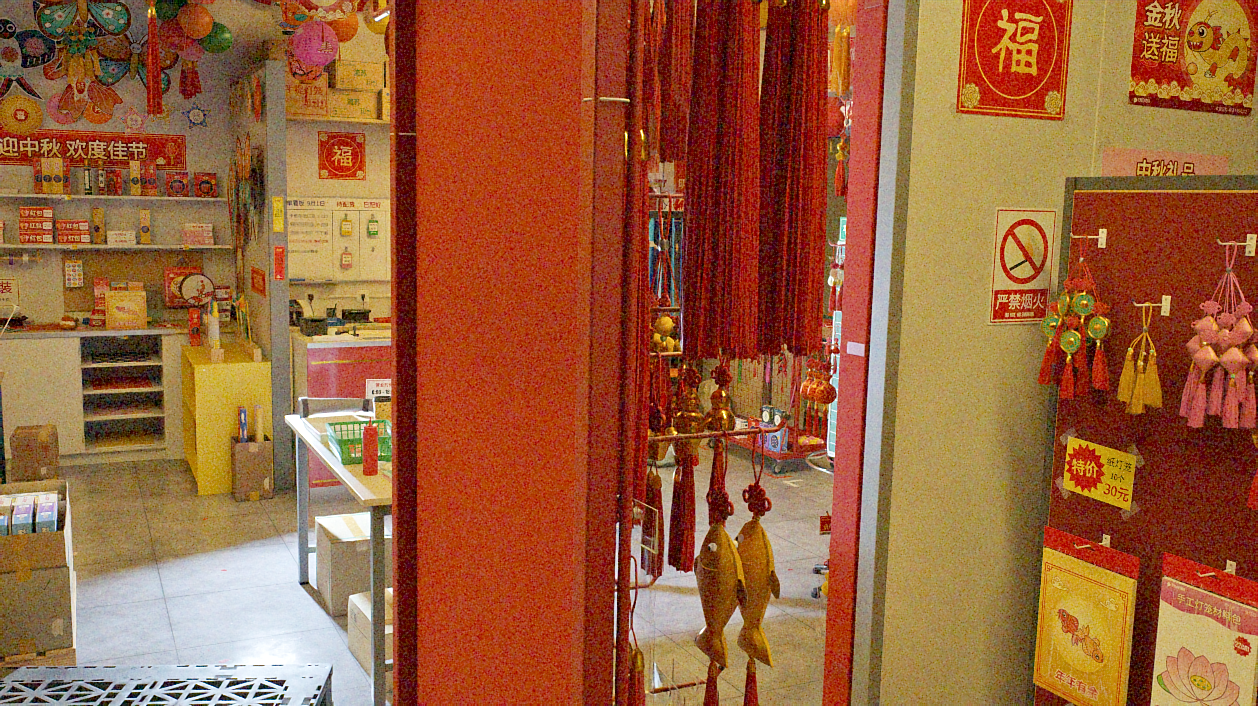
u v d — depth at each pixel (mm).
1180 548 2257
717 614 946
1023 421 2755
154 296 7629
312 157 7979
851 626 2701
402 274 1246
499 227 996
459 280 1107
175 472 6938
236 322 7598
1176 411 2253
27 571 3861
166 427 7239
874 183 2555
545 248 901
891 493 2602
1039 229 2689
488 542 1059
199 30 6493
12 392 6807
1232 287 2080
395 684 1318
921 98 2484
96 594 4811
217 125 7674
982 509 2733
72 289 7402
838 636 2745
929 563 2680
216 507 6185
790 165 874
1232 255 2130
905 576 2652
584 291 781
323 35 6286
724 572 932
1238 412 2054
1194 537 2228
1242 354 2045
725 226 853
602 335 780
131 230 7525
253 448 6299
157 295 7636
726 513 939
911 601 2671
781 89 875
